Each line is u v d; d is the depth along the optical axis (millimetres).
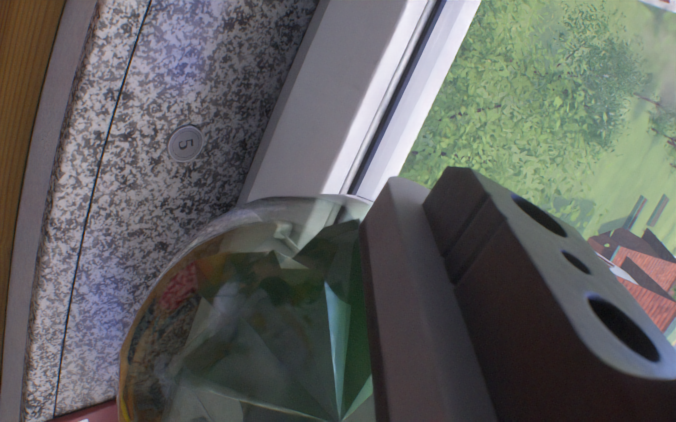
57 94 452
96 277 381
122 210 367
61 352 393
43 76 497
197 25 329
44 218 338
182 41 328
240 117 397
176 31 321
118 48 300
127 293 411
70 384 416
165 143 363
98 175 338
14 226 559
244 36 359
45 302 357
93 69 296
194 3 318
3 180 522
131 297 417
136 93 326
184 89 350
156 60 323
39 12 457
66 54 443
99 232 362
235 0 337
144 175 365
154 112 343
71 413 433
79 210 341
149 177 369
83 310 387
